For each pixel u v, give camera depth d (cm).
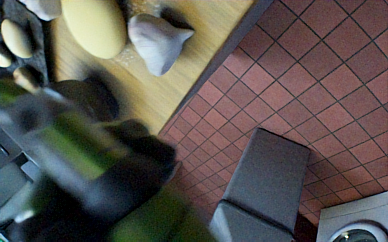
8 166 150.0
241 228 94.3
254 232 93.3
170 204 5.6
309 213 170.3
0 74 6.3
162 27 22.0
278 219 98.0
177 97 31.9
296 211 101.6
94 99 35.1
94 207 5.3
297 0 85.5
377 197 121.9
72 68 40.7
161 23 22.2
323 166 134.3
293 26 93.2
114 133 9.4
